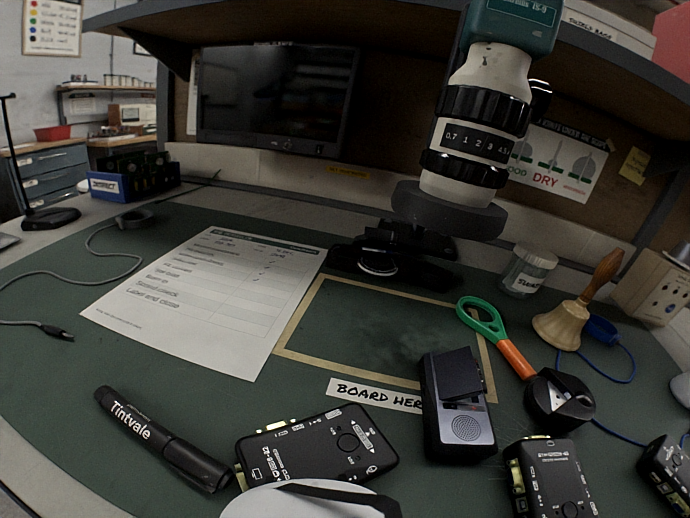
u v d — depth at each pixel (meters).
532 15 0.098
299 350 0.254
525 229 0.622
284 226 0.502
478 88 0.135
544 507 0.116
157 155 0.568
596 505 0.125
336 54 0.366
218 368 0.217
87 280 0.276
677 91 0.193
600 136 0.468
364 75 0.532
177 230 0.427
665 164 0.393
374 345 0.275
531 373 0.243
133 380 0.186
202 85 0.432
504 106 0.135
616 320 0.393
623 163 0.482
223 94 0.438
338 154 0.473
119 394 0.161
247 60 0.393
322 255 0.424
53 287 0.250
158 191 0.592
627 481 0.139
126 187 0.492
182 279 0.315
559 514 0.109
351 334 0.285
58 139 1.232
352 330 0.290
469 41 0.133
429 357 0.240
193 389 0.194
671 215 0.499
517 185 0.599
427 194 0.191
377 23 0.343
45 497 0.086
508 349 0.276
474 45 0.132
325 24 0.376
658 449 0.141
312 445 0.152
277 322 0.281
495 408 0.218
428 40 0.380
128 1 1.312
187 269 0.335
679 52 0.219
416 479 0.157
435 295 0.376
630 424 0.196
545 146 0.525
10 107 1.011
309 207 0.626
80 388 0.163
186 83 0.605
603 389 0.243
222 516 0.072
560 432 0.194
